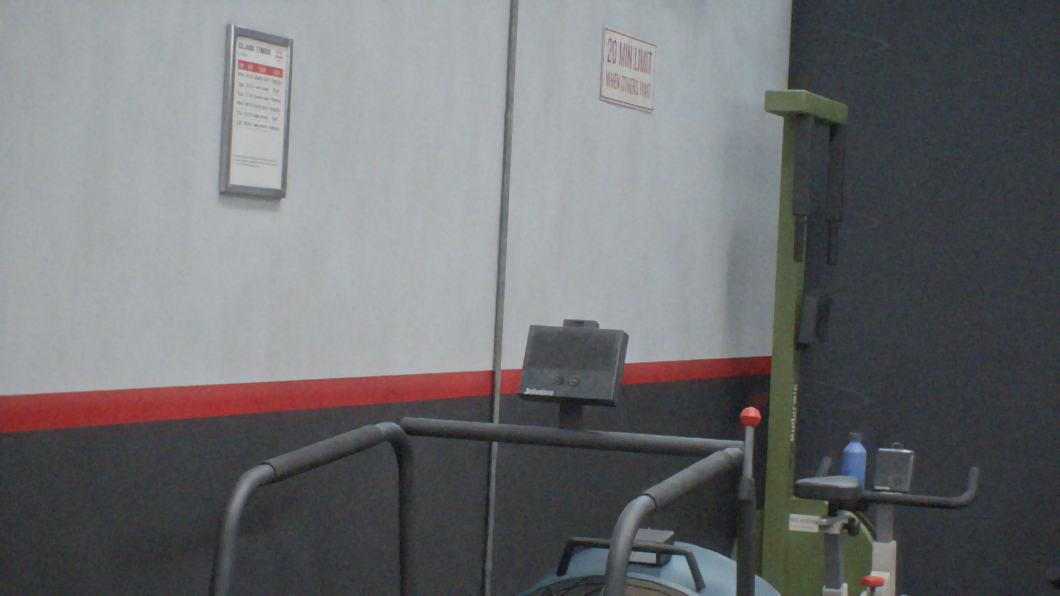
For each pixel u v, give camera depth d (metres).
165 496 4.314
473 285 5.634
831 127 7.721
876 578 6.160
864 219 8.096
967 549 7.959
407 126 5.234
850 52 8.119
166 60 4.242
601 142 6.432
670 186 7.020
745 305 7.835
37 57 3.856
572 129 6.215
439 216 5.424
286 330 4.734
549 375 4.682
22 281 3.847
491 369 5.766
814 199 8.160
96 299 4.061
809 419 8.159
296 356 4.781
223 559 4.118
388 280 5.179
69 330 3.986
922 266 8.023
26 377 3.872
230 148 4.451
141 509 4.236
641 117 6.738
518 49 5.830
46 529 3.949
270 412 4.685
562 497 6.278
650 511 3.979
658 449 4.612
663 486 4.072
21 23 3.809
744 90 7.701
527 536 6.049
